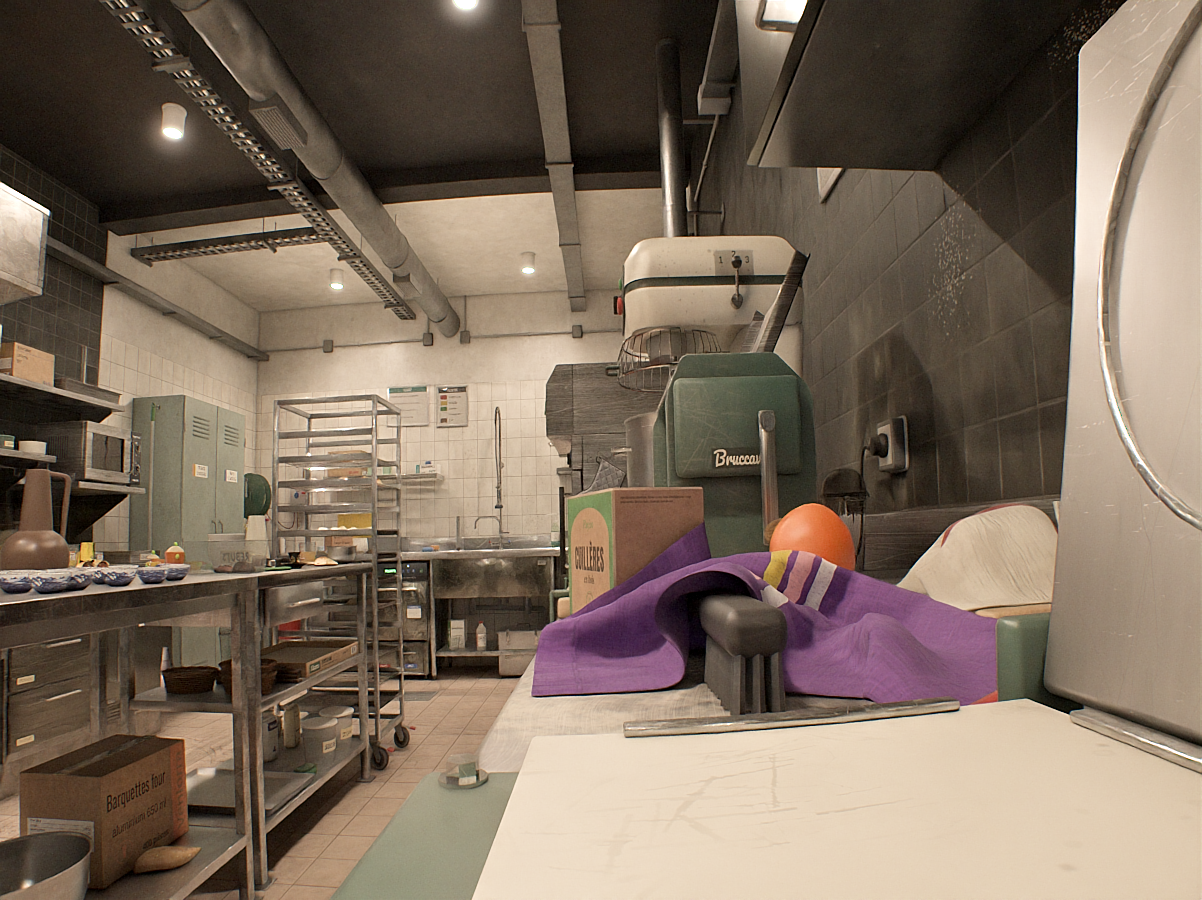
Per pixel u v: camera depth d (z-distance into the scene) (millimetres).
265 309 6572
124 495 4032
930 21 754
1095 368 207
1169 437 171
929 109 932
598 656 555
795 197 1968
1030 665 218
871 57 826
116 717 3483
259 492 6029
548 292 6638
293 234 4585
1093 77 221
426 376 6579
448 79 3396
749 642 362
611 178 4297
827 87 892
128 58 2917
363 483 3522
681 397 905
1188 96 175
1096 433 203
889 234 1310
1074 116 735
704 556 620
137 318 4673
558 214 4563
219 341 5858
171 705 2201
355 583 3483
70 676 3151
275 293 6170
